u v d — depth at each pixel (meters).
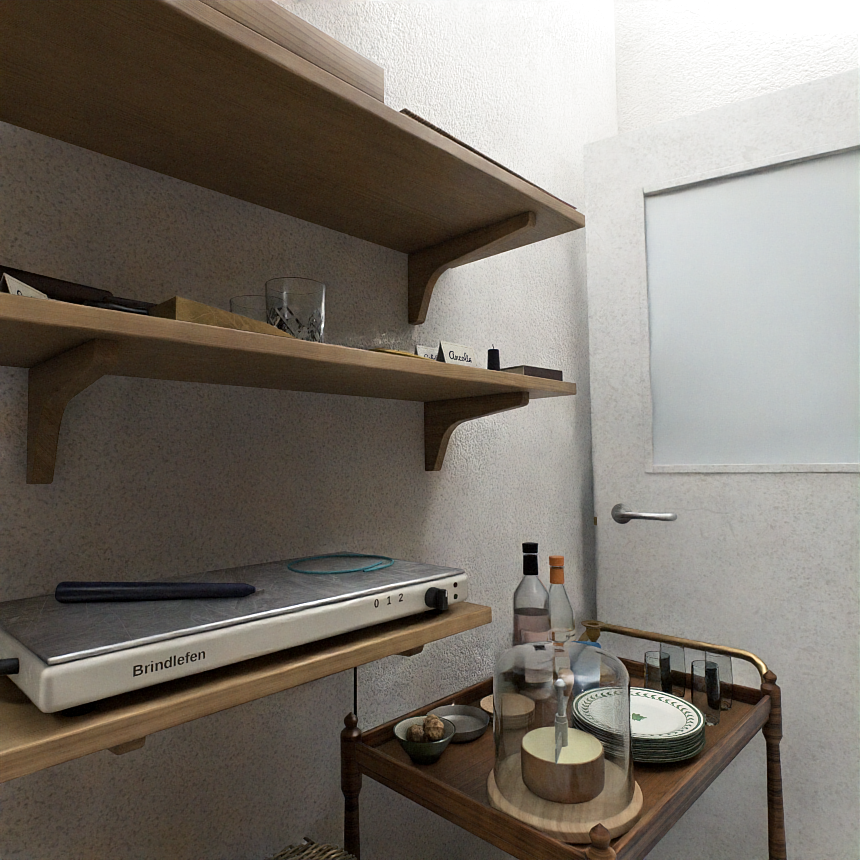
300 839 0.952
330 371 0.775
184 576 0.775
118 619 0.564
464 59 1.343
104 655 0.480
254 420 0.928
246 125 0.723
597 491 1.551
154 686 0.543
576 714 0.982
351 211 0.976
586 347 1.676
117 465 0.783
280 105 0.684
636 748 0.897
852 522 1.279
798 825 1.307
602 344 1.559
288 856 0.863
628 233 1.536
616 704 1.049
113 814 0.760
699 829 1.404
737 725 0.982
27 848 0.694
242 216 0.929
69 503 0.741
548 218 1.016
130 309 0.615
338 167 0.829
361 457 1.077
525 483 1.436
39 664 0.462
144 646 0.502
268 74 0.629
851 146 1.302
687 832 1.416
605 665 1.297
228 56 0.600
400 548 1.135
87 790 0.741
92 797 0.744
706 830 1.396
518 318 1.447
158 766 0.802
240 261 0.923
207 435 0.872
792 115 1.362
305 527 0.986
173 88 0.650
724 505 1.402
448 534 1.233
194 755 0.837
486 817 0.758
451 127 1.300
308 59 0.643
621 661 1.317
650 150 1.516
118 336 0.546
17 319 0.483
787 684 1.327
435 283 1.157
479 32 1.387
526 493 1.437
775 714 1.099
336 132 0.741
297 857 0.859
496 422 1.366
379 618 0.682
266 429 0.942
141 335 0.552
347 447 1.056
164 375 0.789
